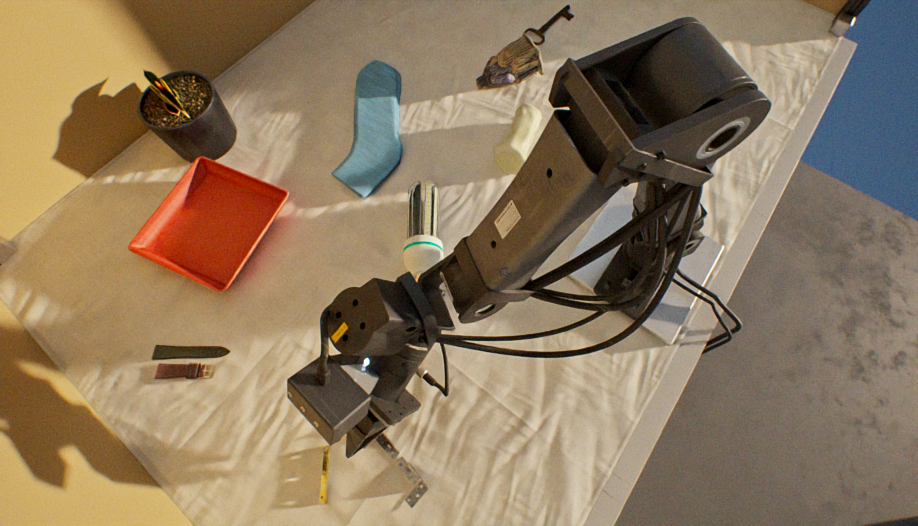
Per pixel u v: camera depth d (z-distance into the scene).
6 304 0.631
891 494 1.203
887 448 1.251
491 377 0.588
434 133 0.755
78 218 0.689
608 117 0.256
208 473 0.541
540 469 0.542
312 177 0.719
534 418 0.566
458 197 0.702
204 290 0.639
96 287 0.642
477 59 0.826
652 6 0.886
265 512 0.524
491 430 0.561
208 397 0.578
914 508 1.187
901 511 1.185
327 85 0.801
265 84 0.803
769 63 0.821
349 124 0.764
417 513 0.523
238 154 0.739
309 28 0.863
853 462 1.237
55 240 0.673
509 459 0.547
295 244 0.669
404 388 0.479
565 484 0.535
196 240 0.663
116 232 0.679
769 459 1.241
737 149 0.740
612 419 0.565
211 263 0.647
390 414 0.448
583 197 0.298
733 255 0.663
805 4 0.888
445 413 0.569
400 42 0.845
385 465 0.544
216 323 0.619
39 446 0.434
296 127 0.761
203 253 0.654
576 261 0.405
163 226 0.669
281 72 0.815
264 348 0.604
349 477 0.539
